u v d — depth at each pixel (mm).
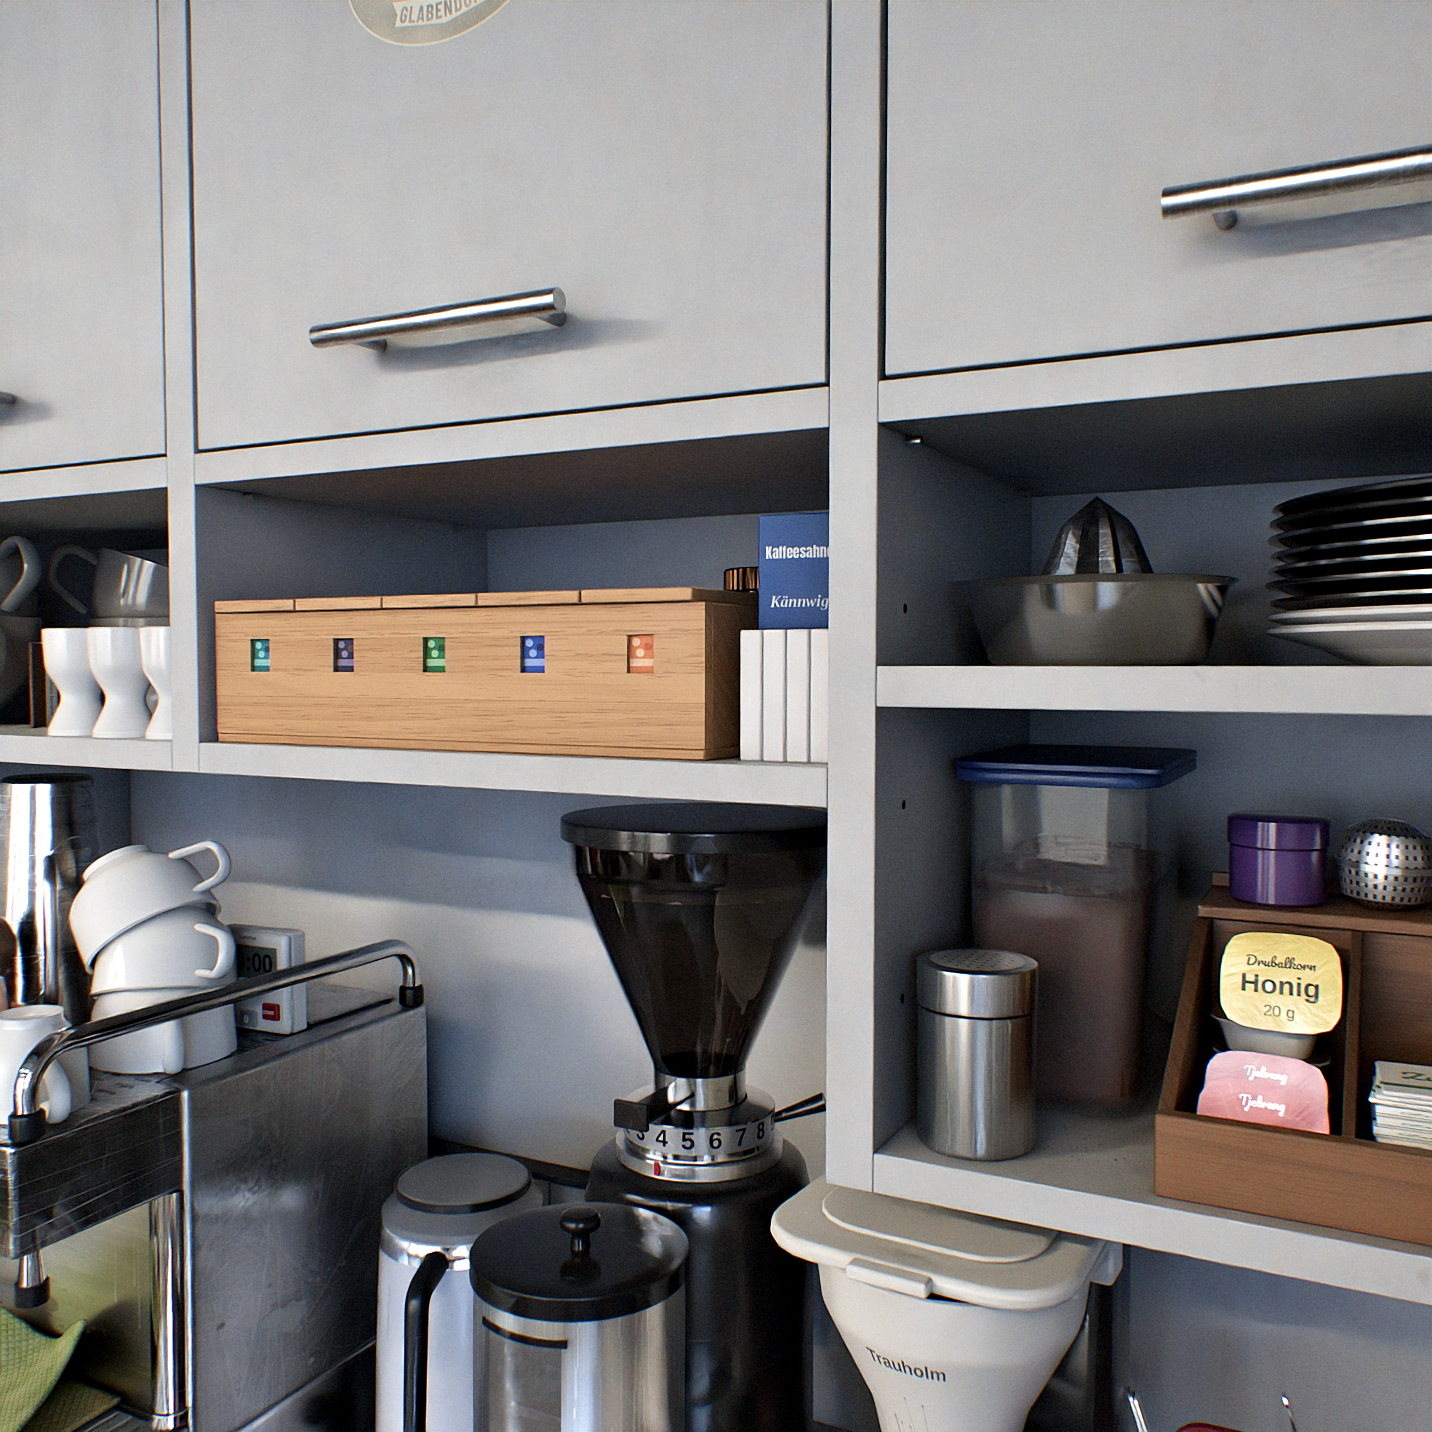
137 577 1043
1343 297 500
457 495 841
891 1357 610
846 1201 654
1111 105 537
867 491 592
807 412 604
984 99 561
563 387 667
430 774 716
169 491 803
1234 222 514
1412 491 558
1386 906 642
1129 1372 847
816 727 629
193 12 779
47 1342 861
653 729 660
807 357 603
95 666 854
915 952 652
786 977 951
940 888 687
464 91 689
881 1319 608
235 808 1208
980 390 566
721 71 618
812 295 601
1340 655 622
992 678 568
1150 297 532
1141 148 532
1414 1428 772
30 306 858
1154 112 529
